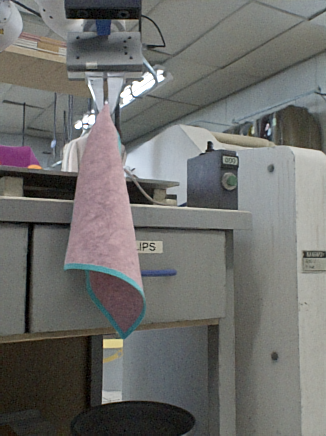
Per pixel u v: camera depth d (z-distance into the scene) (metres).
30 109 6.612
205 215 0.900
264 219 1.047
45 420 1.298
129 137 8.147
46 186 0.920
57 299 0.752
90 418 1.083
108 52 0.811
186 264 0.876
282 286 0.989
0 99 6.215
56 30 0.936
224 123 6.055
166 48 4.633
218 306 0.904
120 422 1.127
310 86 4.814
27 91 5.877
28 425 1.261
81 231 0.707
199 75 5.294
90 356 1.517
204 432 1.204
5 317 0.712
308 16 4.003
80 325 0.768
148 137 7.889
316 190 0.999
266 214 1.042
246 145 1.705
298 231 0.965
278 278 1.000
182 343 1.314
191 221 0.883
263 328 1.033
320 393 0.959
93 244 0.687
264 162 1.056
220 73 5.245
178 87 5.678
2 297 0.712
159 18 4.046
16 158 1.099
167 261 0.857
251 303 1.071
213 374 0.943
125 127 7.496
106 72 0.803
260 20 4.037
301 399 0.933
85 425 1.066
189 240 0.883
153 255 0.843
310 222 0.983
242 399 1.083
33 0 3.734
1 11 0.931
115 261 0.673
